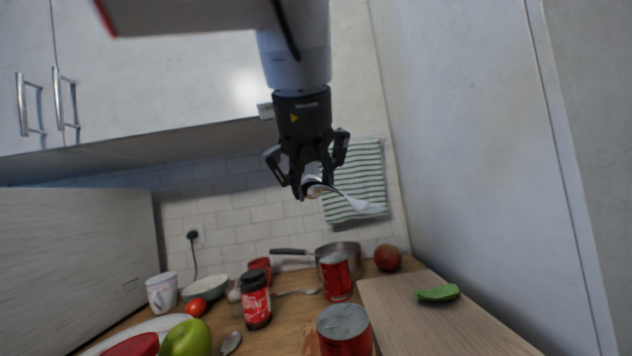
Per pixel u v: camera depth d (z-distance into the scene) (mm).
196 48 536
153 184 852
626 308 248
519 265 356
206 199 848
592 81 261
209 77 532
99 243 592
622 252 251
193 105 529
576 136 258
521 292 360
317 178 323
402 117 722
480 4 351
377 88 874
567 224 275
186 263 836
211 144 702
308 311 527
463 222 485
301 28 172
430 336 363
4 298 409
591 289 262
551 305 312
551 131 277
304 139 263
